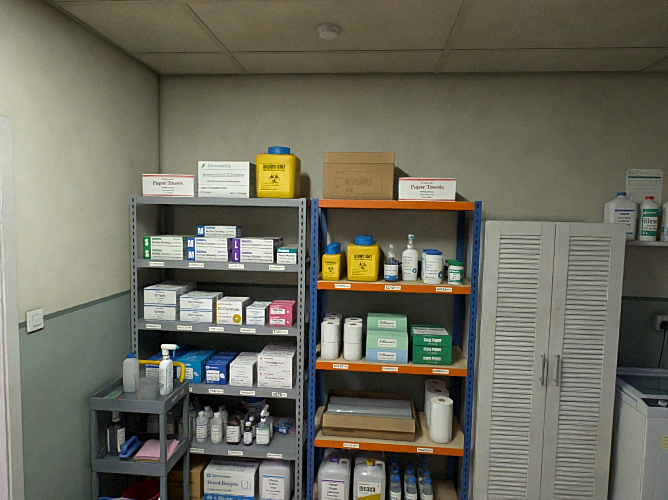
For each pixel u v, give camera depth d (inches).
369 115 110.14
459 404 113.57
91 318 89.06
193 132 114.31
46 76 75.17
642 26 79.69
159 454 90.01
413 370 95.57
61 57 78.60
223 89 112.81
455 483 114.92
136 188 104.56
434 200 94.04
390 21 79.81
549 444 94.12
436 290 93.71
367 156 94.63
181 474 103.78
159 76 113.99
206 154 114.44
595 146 106.09
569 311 91.95
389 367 95.82
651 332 108.16
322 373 115.45
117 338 98.41
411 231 111.36
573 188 107.24
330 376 115.98
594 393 92.89
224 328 98.56
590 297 91.38
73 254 83.18
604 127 105.60
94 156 88.60
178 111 114.24
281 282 115.24
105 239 93.00
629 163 105.71
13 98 68.47
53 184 77.50
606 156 106.04
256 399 110.45
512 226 91.45
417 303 112.58
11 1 67.60
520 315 92.77
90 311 88.68
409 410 104.14
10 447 69.18
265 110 112.28
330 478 100.67
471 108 107.91
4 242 66.96
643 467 86.26
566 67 101.88
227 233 104.07
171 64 105.49
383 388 114.99
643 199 105.99
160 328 99.70
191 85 113.44
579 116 105.90
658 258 106.74
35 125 73.04
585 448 93.64
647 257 106.94
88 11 78.32
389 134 110.06
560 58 96.29
